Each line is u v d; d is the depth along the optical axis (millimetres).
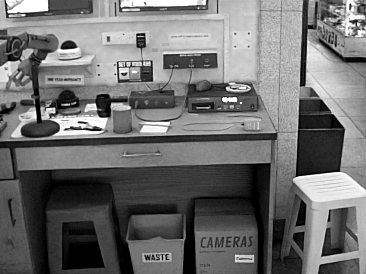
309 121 3406
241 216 2751
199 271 2709
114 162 2292
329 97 5825
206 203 2875
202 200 2908
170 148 2288
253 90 2614
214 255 2681
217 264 2700
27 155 2250
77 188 2667
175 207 2995
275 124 2909
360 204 2628
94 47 2664
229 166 2927
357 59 7439
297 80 2826
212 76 2768
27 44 2213
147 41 2645
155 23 2643
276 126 2914
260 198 2740
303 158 3209
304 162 3220
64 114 2511
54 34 2621
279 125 2913
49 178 2822
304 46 3949
